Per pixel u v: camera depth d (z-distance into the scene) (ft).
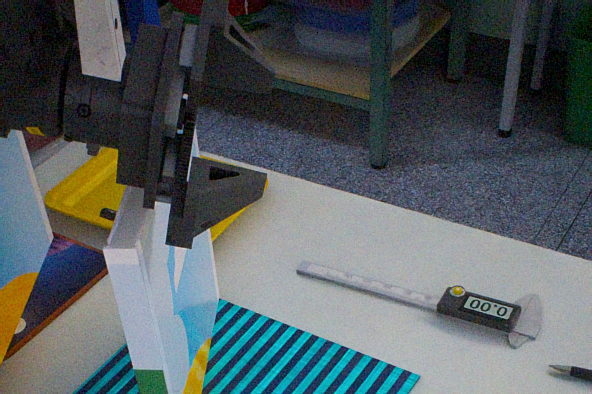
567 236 7.041
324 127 8.315
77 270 2.826
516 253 2.822
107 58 1.652
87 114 1.710
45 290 2.763
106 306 2.716
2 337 2.540
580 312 2.620
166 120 1.661
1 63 1.495
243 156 8.020
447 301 2.600
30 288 2.748
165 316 1.979
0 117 1.720
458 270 2.774
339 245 2.884
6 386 2.495
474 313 2.553
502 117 7.960
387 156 7.782
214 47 1.859
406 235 2.907
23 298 2.693
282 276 2.785
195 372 2.339
